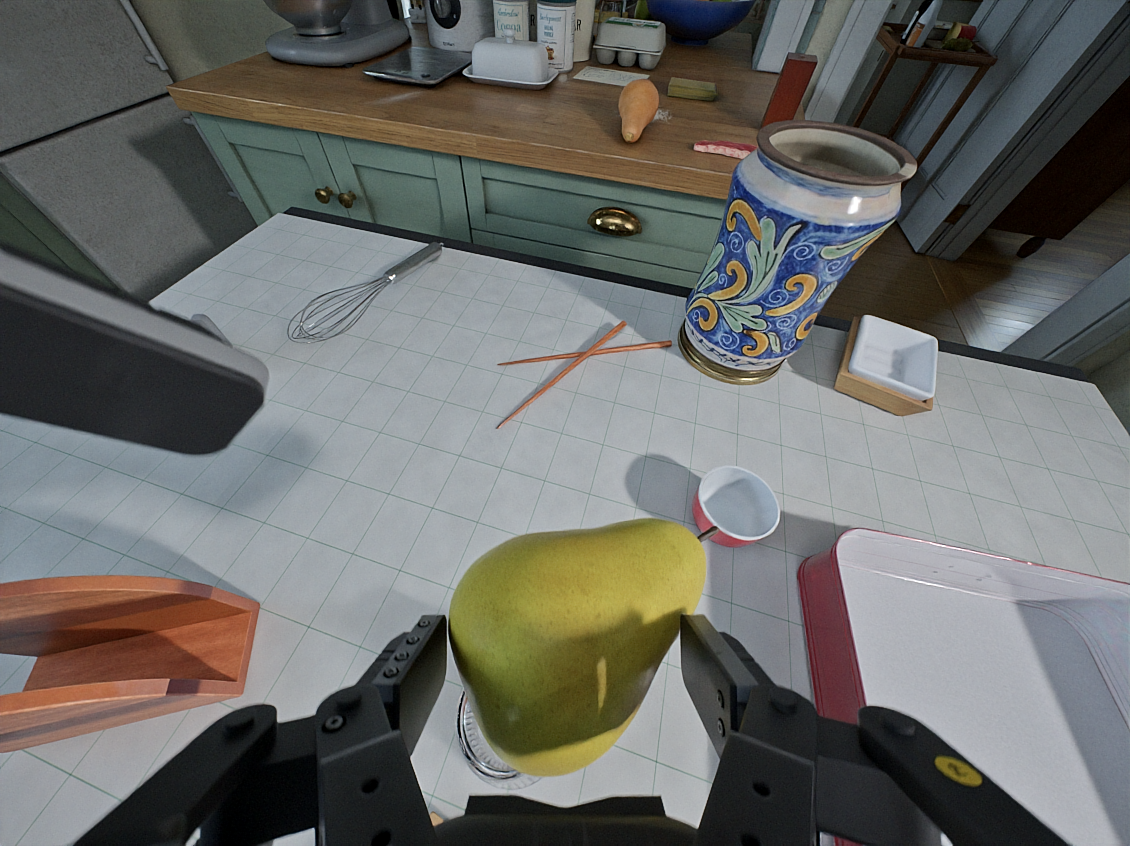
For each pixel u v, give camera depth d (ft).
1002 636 1.100
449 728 0.951
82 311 0.167
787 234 1.133
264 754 0.245
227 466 1.342
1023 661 1.065
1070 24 5.169
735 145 2.100
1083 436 1.532
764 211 1.134
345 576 1.147
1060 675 1.049
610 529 0.456
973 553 1.021
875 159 1.200
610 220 2.322
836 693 0.926
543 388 1.554
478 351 1.700
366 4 3.016
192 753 0.228
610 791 0.894
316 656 1.029
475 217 2.635
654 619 0.381
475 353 1.693
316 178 2.756
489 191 2.495
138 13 4.110
